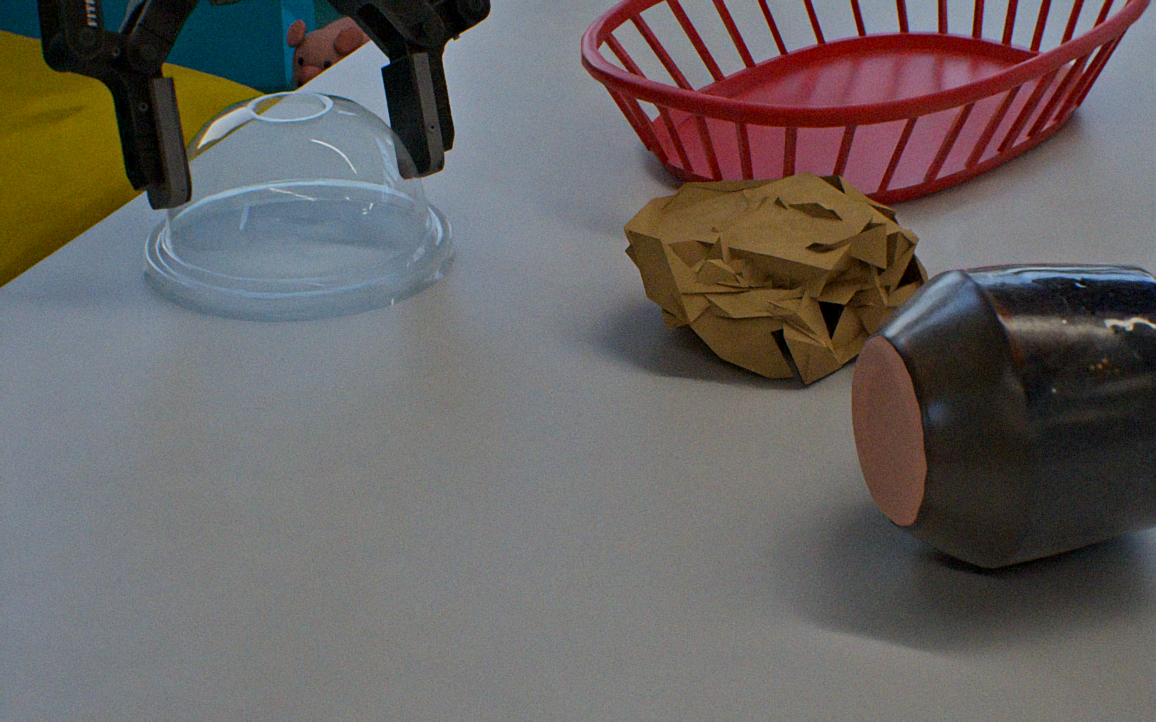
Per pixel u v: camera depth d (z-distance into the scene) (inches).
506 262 32.59
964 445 24.02
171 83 31.12
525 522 26.55
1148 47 39.58
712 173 34.05
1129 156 35.49
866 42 39.39
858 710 23.33
